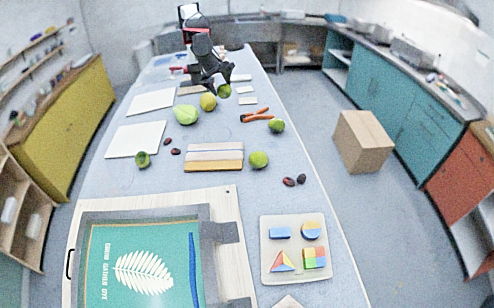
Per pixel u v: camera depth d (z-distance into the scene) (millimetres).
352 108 2434
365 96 2115
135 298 320
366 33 2078
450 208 1078
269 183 595
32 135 930
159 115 853
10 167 773
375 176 1650
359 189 1561
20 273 545
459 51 1052
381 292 929
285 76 3048
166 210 473
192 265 394
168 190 572
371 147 1432
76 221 443
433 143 1236
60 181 1269
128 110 879
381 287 956
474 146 842
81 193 535
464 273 779
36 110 1034
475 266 708
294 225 479
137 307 304
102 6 1988
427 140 1303
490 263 540
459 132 950
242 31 2442
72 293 253
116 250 402
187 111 740
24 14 672
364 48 1910
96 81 2039
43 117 1081
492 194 821
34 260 738
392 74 1595
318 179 616
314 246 440
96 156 668
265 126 784
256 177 611
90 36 2257
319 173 1698
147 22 2476
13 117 808
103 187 563
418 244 1126
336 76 2865
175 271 387
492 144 681
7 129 803
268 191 575
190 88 1000
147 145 696
